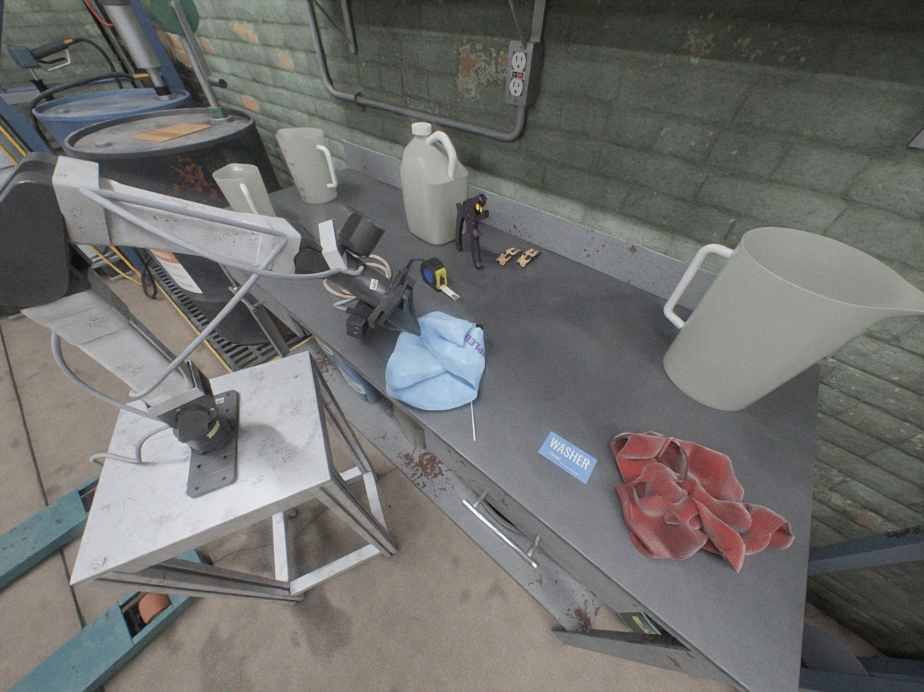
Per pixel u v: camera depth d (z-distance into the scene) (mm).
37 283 280
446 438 498
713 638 345
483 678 918
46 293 287
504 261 824
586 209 789
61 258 280
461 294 741
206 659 925
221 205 1117
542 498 441
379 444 1170
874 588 859
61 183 251
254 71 1367
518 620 1009
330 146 1324
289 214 987
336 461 1341
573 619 848
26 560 1009
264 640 958
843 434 695
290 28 1080
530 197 865
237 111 1265
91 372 1612
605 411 538
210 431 514
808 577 992
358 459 1097
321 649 949
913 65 396
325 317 676
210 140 1006
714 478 430
